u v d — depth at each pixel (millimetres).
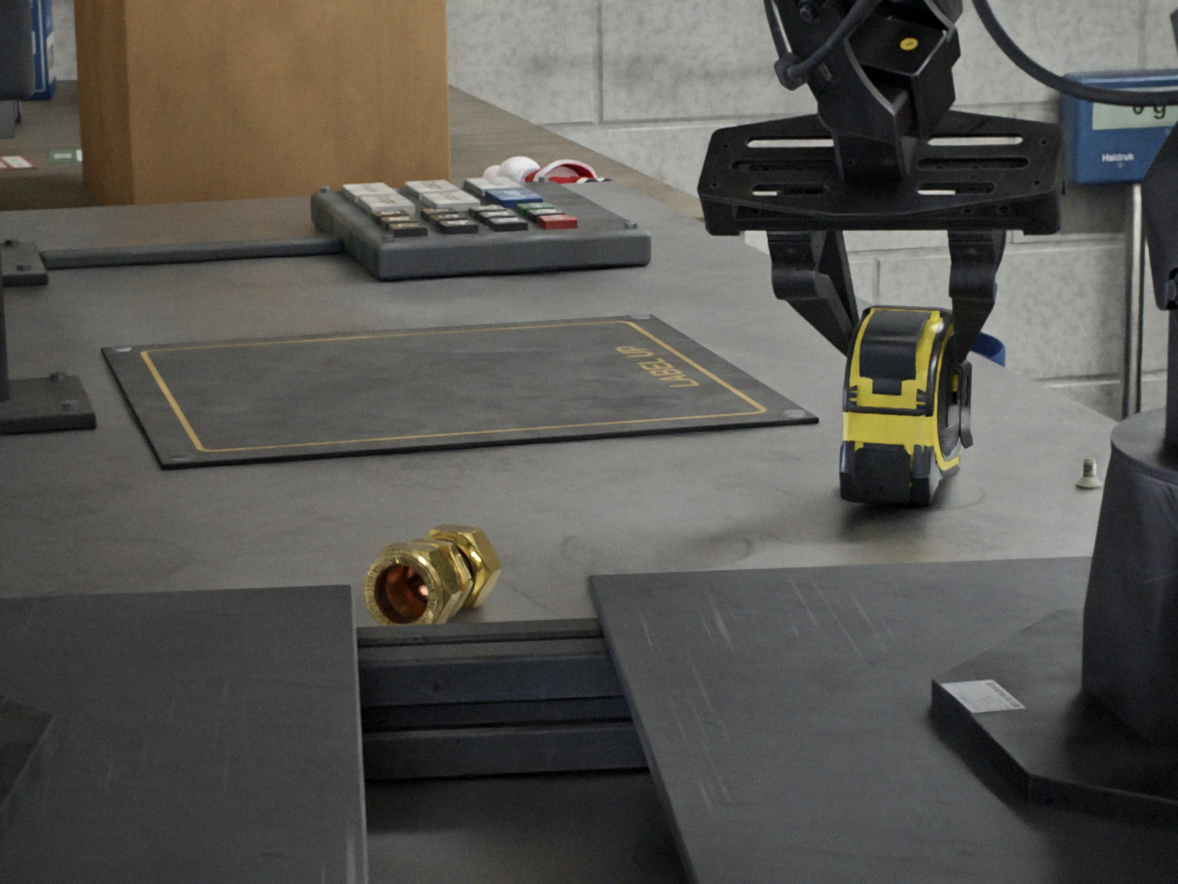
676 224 2066
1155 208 781
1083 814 747
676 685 861
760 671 873
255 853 730
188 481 1323
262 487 1310
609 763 924
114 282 1859
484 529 1230
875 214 1189
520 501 1277
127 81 2367
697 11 3963
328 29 2407
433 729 919
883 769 785
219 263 1927
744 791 770
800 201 1203
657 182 2654
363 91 2427
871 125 1151
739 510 1256
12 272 1853
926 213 1185
